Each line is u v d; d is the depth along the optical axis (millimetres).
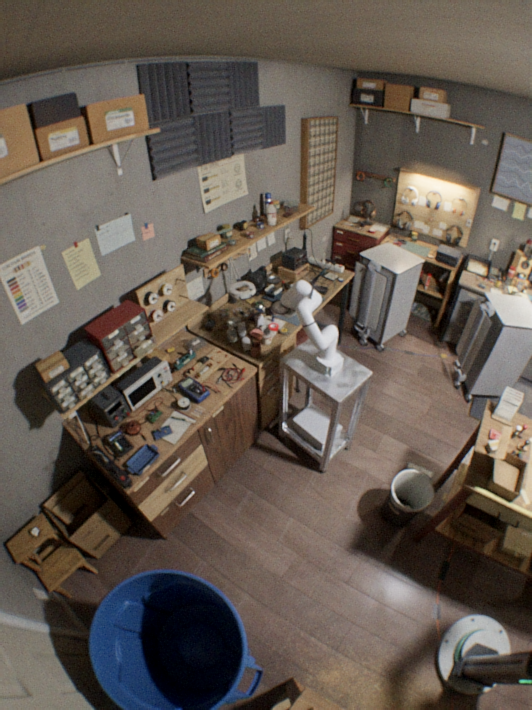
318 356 1926
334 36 948
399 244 3277
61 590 1574
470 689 1110
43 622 1146
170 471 1698
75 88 1051
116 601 1135
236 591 1740
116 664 1008
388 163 3127
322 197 2985
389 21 641
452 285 3396
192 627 1547
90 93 1114
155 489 1644
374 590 1688
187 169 1724
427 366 3050
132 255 1708
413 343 3296
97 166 1321
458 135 2517
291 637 1521
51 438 1675
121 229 1582
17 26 385
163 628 1547
